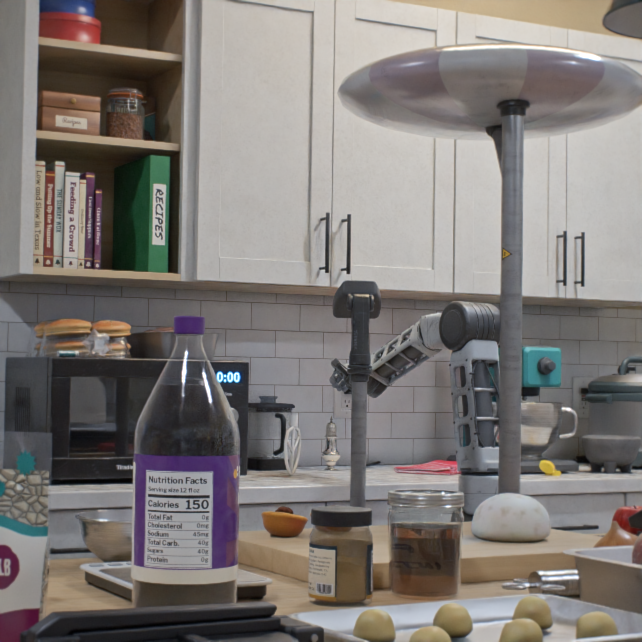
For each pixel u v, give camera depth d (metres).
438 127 2.751
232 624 1.215
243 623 1.221
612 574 1.516
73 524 3.075
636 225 4.206
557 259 4.058
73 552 3.031
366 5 3.788
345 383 3.603
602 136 4.156
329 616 1.400
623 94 2.612
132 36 3.821
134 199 3.623
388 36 3.826
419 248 3.853
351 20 3.765
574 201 4.092
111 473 3.262
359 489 2.920
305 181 3.697
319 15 3.720
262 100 3.646
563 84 2.520
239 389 3.417
